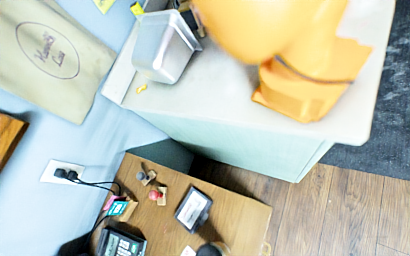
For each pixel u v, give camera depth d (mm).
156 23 469
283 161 619
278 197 1041
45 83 450
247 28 145
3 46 374
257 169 960
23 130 445
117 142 715
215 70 495
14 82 413
